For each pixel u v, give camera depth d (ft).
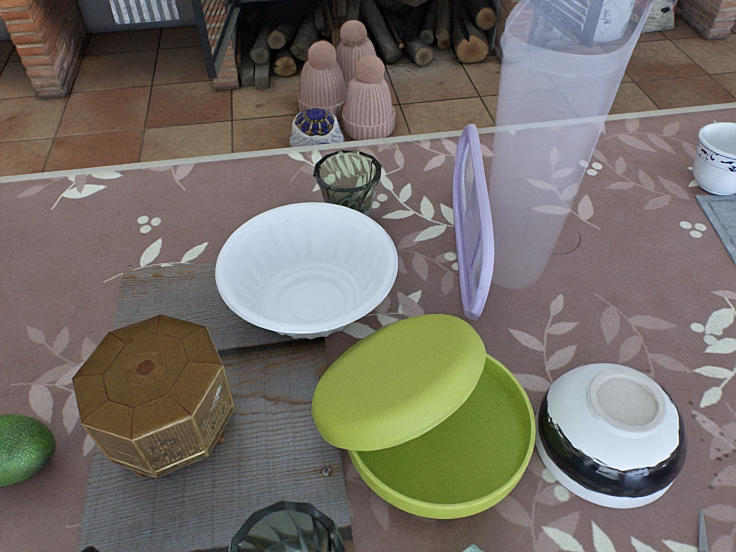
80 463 1.723
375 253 2.037
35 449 1.592
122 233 2.393
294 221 2.131
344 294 2.126
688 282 2.175
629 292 2.146
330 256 2.176
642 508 1.614
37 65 7.536
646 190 2.538
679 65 8.288
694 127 2.830
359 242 2.097
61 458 1.735
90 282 2.213
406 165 2.660
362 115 6.924
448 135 2.796
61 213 2.472
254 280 2.078
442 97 7.788
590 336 2.013
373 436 1.468
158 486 1.663
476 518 1.601
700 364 1.930
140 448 1.502
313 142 6.683
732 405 1.826
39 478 1.694
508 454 1.666
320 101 7.242
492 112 7.525
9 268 2.268
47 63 7.538
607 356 1.956
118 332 1.677
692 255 2.270
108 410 1.502
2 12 7.042
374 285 1.990
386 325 2.057
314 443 1.746
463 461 1.681
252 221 2.066
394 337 1.753
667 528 1.577
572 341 2.000
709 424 1.783
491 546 1.551
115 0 7.093
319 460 1.710
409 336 1.712
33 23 7.176
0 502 1.648
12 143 7.191
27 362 1.969
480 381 1.825
